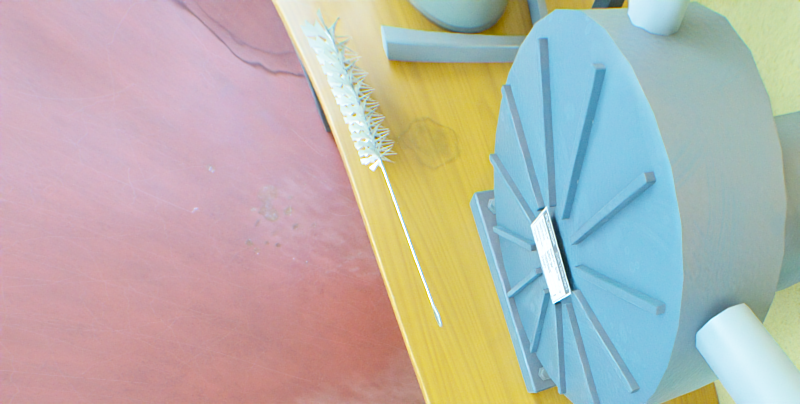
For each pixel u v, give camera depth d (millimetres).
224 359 813
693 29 245
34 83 763
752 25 440
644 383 294
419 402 951
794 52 413
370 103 430
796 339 493
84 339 758
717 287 248
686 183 219
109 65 783
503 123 364
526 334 490
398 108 460
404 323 467
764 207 243
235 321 818
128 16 794
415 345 472
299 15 431
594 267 306
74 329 756
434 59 469
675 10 229
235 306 818
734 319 246
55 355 751
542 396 531
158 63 798
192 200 797
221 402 812
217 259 807
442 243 481
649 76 219
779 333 511
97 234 764
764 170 240
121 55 787
